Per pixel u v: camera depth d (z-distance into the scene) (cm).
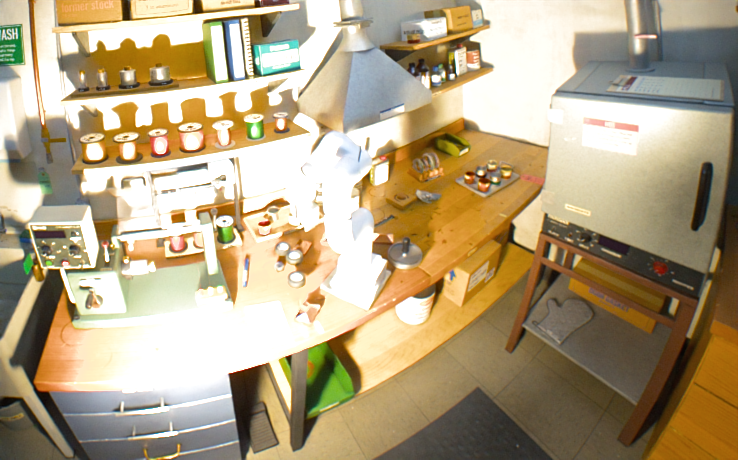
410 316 77.0
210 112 122.8
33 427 47.8
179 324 58.8
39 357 57.4
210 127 122.0
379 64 105.9
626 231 29.2
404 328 74.9
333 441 42.6
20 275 86.5
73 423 34.6
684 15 37.1
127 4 115.4
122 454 34.0
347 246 57.7
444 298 81.8
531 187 72.2
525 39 109.5
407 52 125.1
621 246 30.2
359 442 39.7
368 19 112.1
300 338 49.4
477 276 76.3
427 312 74.9
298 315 56.1
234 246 94.1
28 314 63.0
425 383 53.4
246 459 41.4
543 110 96.4
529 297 51.9
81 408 36.4
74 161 108.3
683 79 29.6
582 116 50.8
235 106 124.9
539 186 70.3
